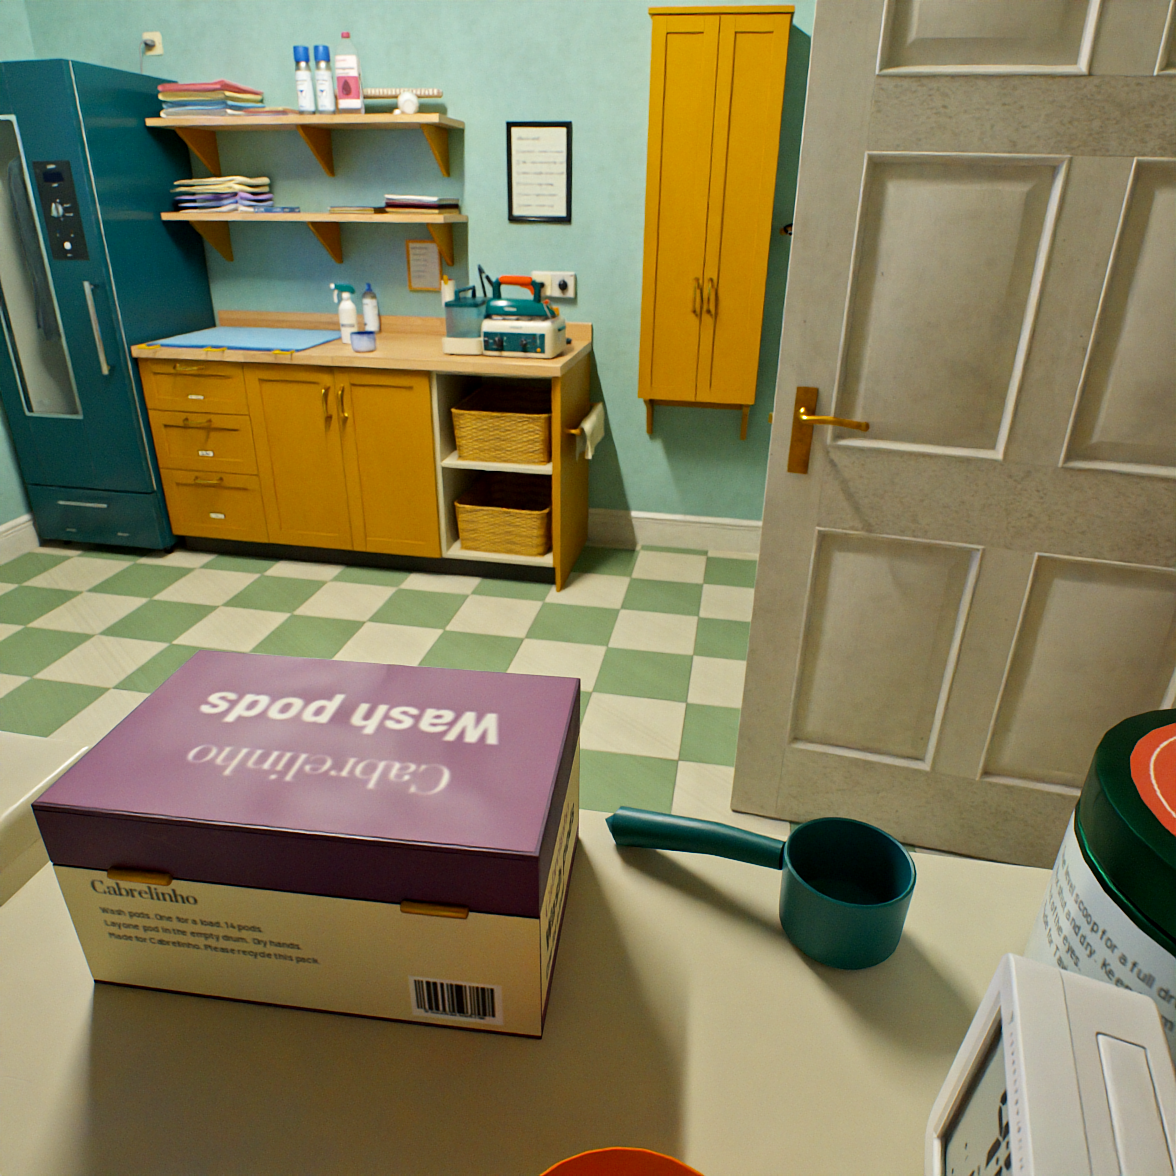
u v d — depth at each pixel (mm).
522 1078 271
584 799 2149
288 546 3515
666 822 355
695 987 305
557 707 322
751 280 3002
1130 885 234
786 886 317
